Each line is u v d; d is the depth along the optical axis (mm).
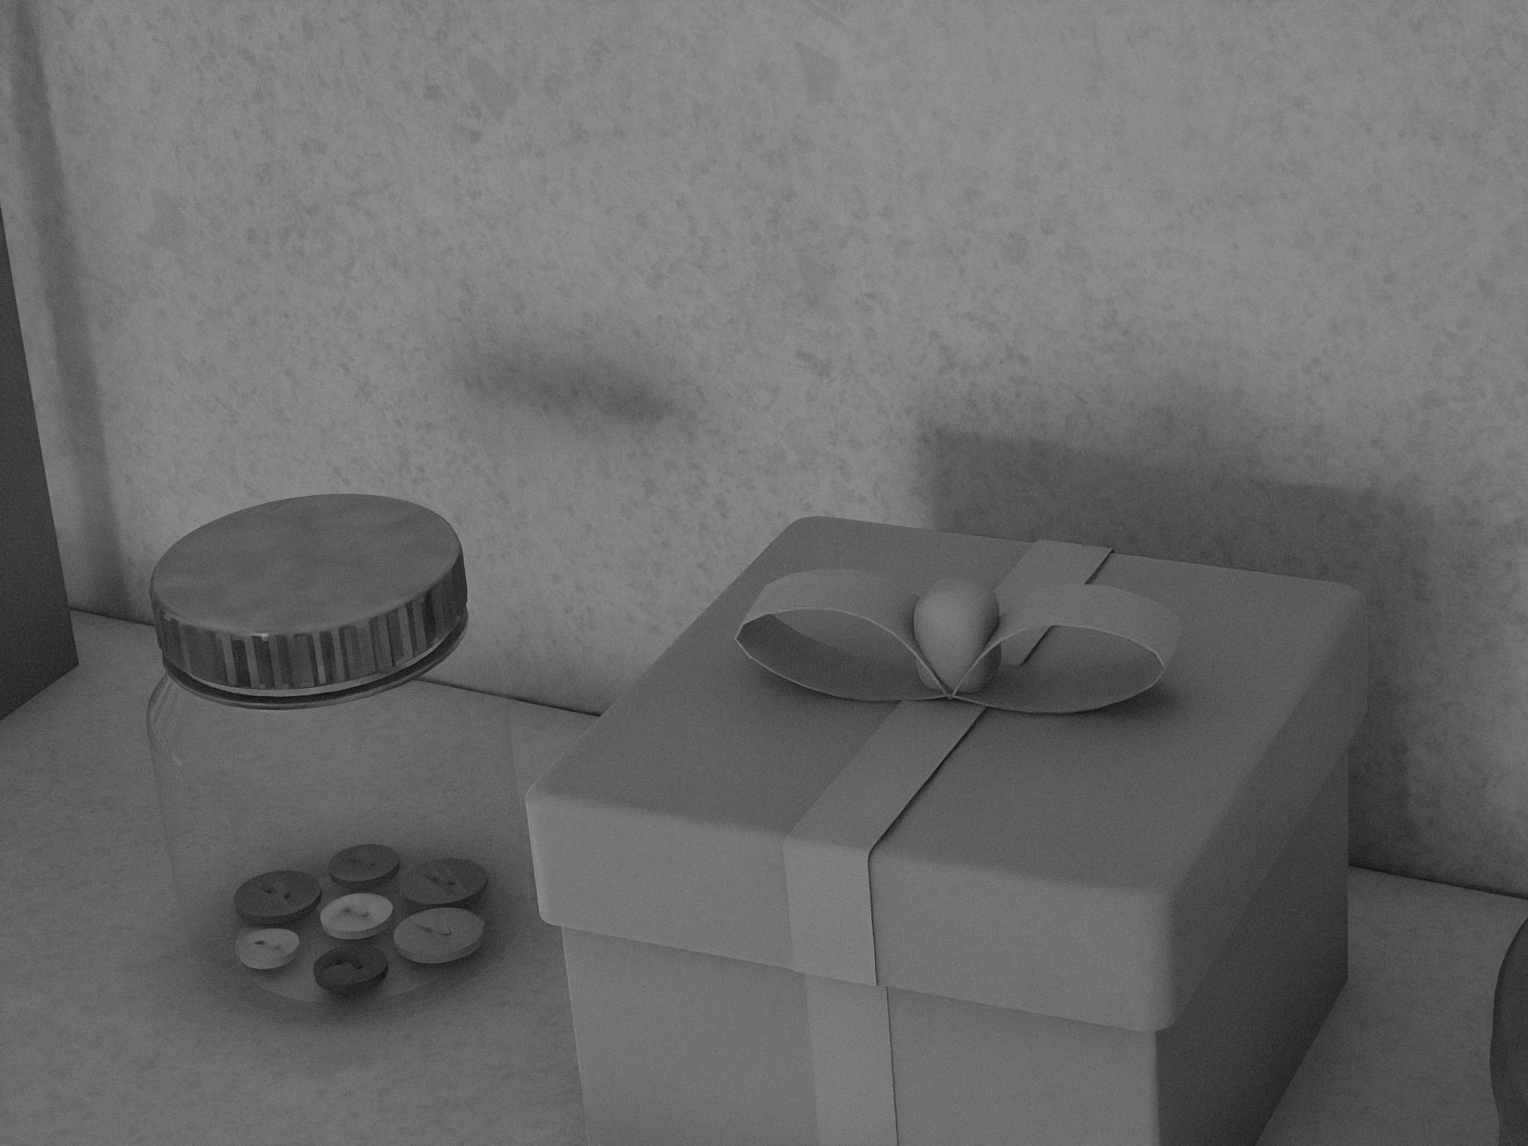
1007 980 703
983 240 858
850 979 719
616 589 960
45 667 1018
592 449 944
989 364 872
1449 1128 777
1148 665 751
